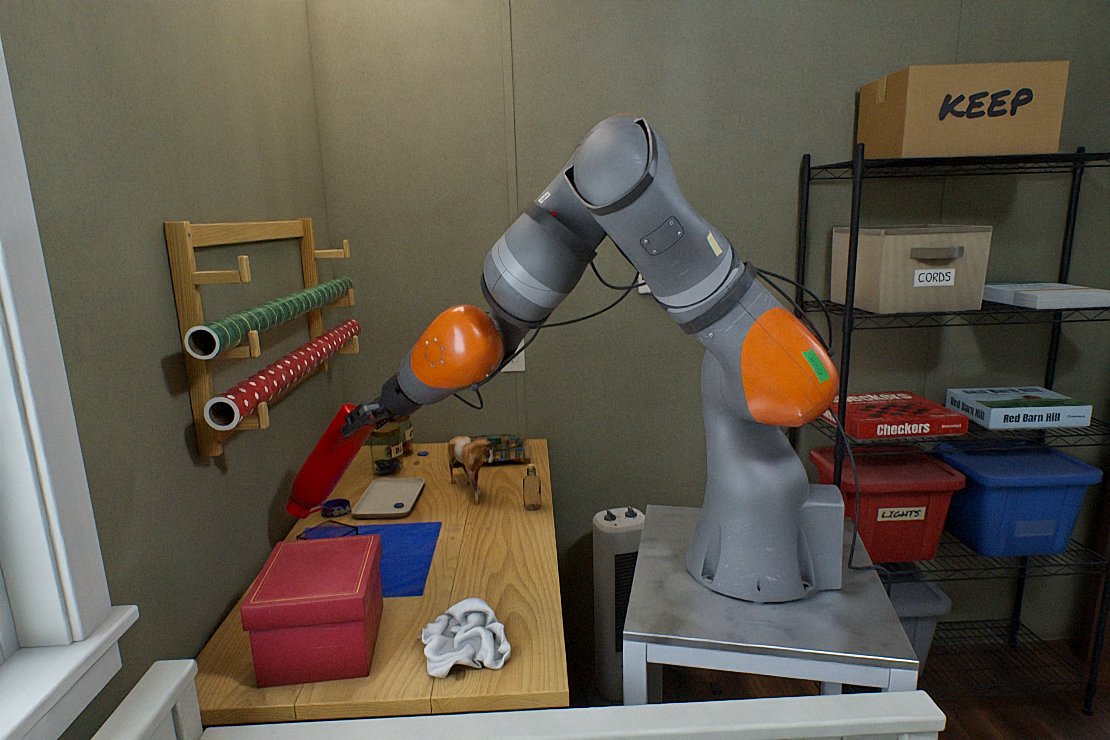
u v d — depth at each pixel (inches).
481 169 71.86
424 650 39.45
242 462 49.08
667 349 76.98
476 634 40.23
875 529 70.75
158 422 38.31
